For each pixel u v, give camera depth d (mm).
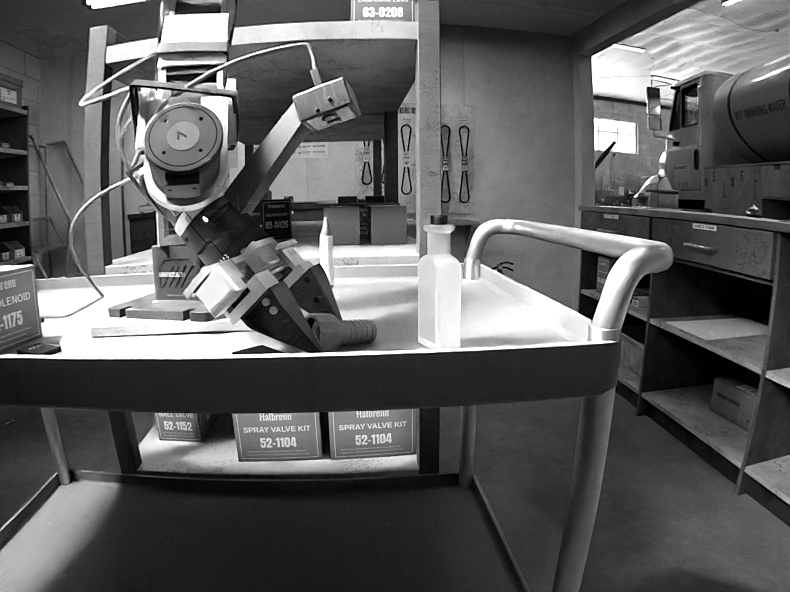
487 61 3831
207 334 461
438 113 783
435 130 788
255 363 323
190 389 322
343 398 334
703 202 6637
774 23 7854
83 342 425
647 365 2199
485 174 4011
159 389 320
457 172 3964
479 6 3299
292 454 926
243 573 602
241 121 1500
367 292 668
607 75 13955
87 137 723
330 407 334
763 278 1386
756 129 4171
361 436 934
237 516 736
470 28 3762
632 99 16446
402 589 588
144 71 795
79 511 685
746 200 4286
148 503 743
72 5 2533
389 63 908
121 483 785
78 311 522
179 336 453
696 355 2224
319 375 329
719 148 5276
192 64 413
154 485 792
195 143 318
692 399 2094
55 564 552
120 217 3752
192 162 315
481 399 345
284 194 3877
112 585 534
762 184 3968
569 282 4262
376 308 571
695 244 1761
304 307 435
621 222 2341
